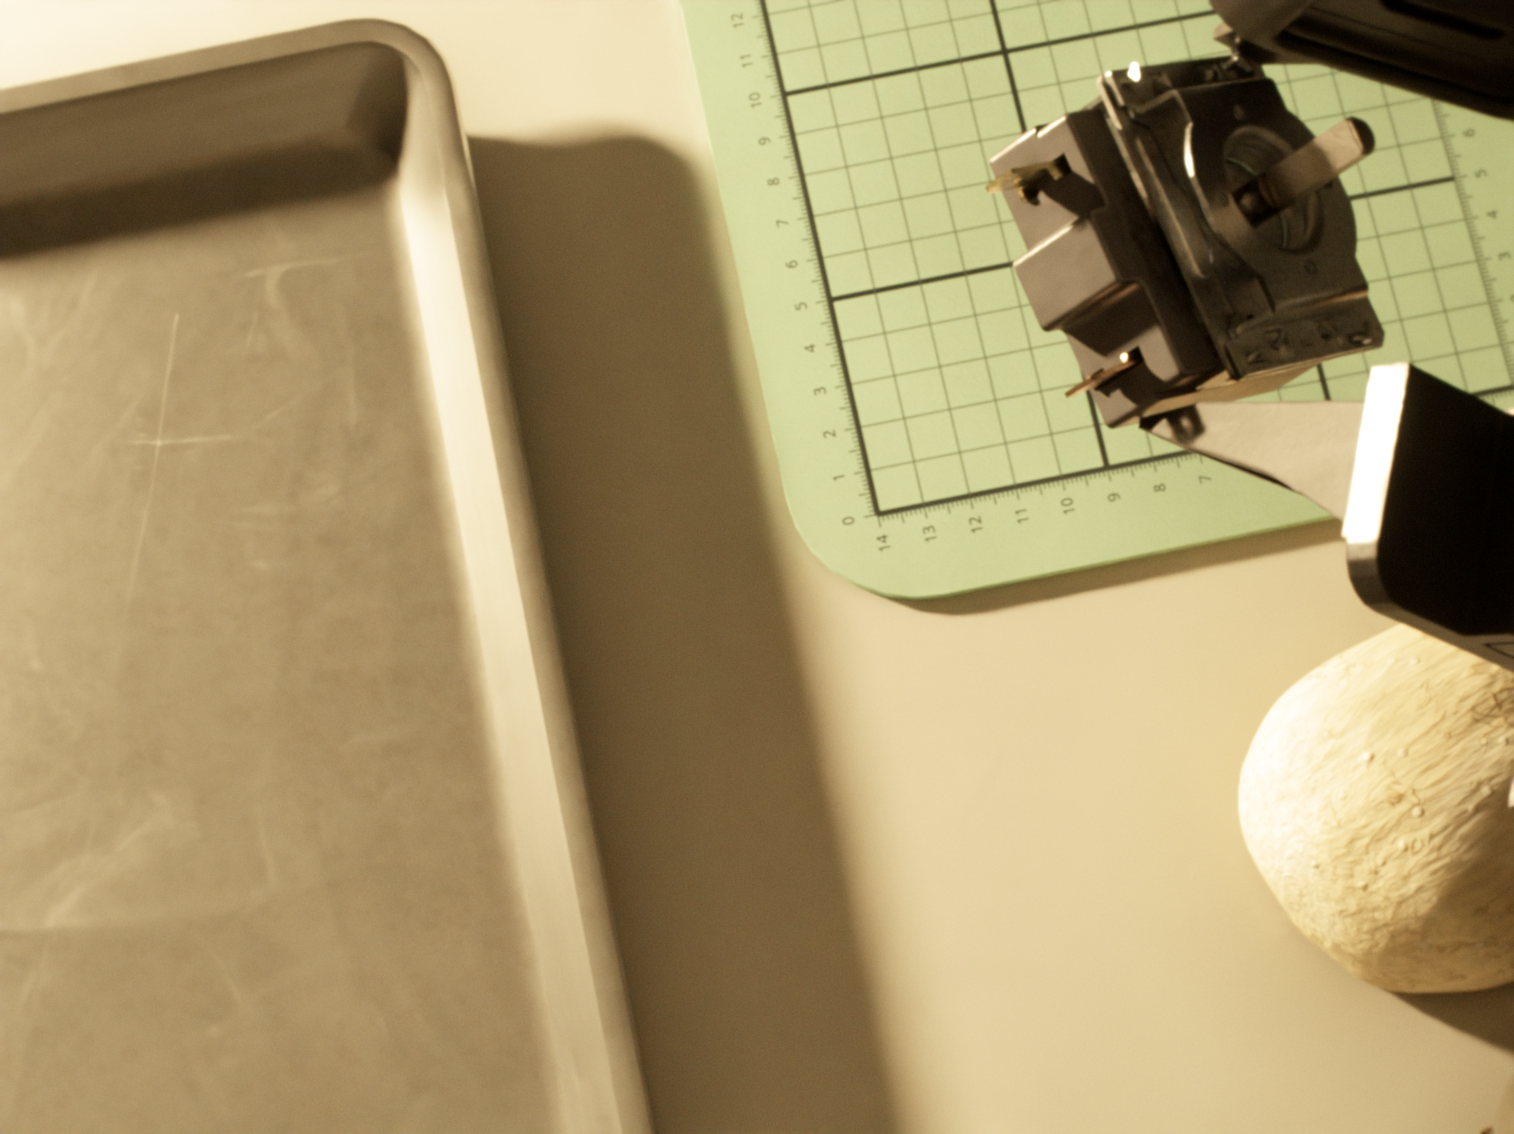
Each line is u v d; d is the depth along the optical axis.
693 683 0.808
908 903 0.792
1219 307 0.524
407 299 0.834
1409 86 0.408
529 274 0.837
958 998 0.785
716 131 0.843
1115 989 0.785
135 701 0.809
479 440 0.810
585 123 0.848
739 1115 0.779
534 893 0.790
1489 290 0.827
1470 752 0.751
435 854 0.797
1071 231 0.523
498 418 0.804
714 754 0.803
